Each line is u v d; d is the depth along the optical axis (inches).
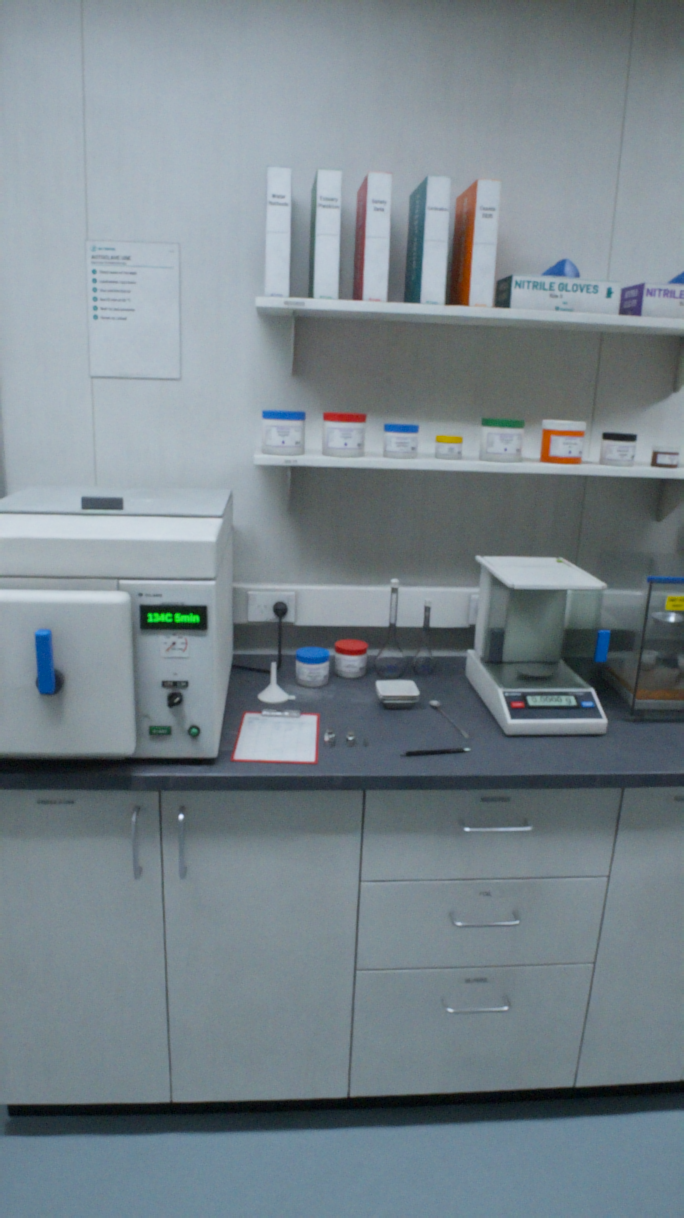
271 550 78.31
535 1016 65.54
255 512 77.17
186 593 53.48
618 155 70.69
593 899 62.73
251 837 58.90
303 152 68.81
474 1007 64.79
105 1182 62.60
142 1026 62.90
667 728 66.49
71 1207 60.41
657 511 80.03
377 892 61.02
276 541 78.10
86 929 60.05
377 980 63.30
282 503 77.13
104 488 71.18
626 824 61.04
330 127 68.41
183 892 59.77
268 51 66.41
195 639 54.40
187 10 65.08
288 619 77.94
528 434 77.06
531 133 69.69
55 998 61.58
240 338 72.70
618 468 69.81
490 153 69.91
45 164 67.51
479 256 64.54
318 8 65.77
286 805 58.39
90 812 57.39
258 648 80.96
